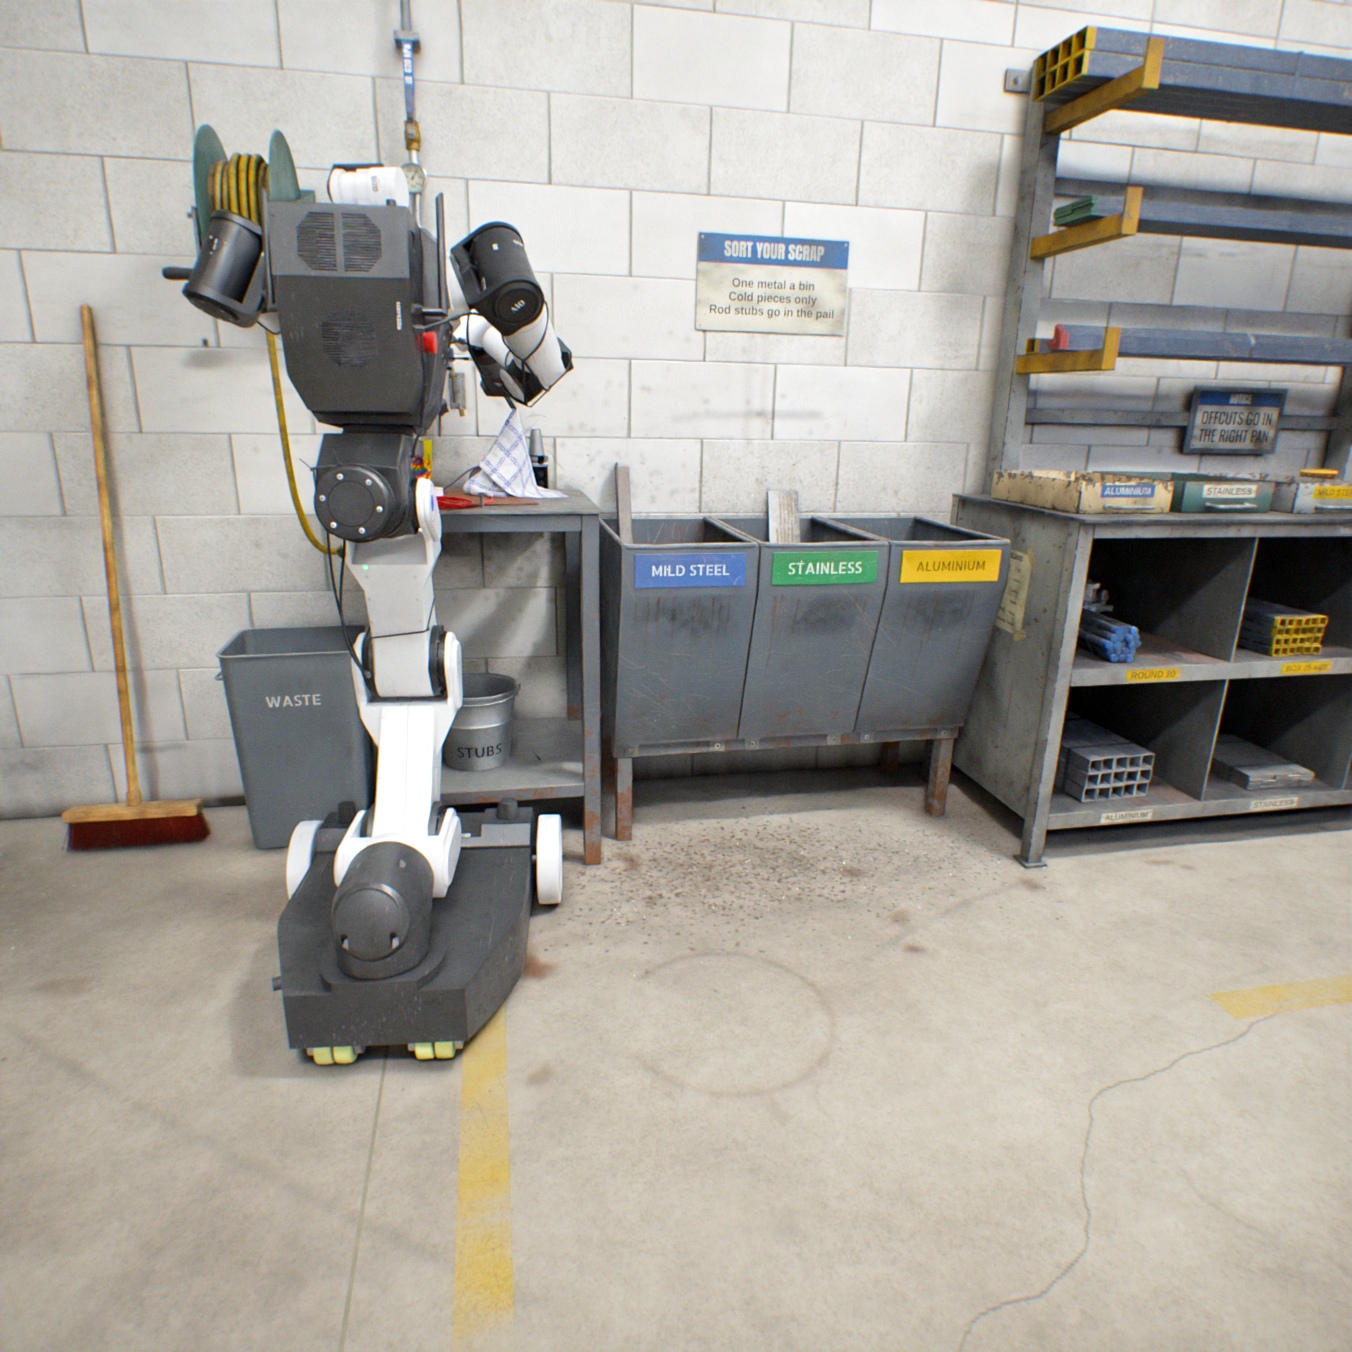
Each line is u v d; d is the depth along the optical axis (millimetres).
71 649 2251
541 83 2094
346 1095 1438
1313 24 2419
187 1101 1417
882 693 2270
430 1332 1071
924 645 2210
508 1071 1499
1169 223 2125
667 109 2165
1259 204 2513
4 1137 1337
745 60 2167
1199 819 2493
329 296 1282
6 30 1863
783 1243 1197
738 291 2320
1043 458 2639
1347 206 2570
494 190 2141
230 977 1725
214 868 2126
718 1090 1467
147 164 1984
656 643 2057
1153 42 1906
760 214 2278
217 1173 1285
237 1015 1619
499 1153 1333
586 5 2066
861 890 2090
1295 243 2318
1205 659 2191
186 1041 1550
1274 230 2168
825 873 2164
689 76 2153
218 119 1987
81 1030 1569
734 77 2173
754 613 2069
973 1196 1275
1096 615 2257
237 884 2058
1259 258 2591
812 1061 1536
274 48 1969
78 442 2119
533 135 2123
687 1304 1112
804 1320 1095
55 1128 1356
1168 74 2033
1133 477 2205
